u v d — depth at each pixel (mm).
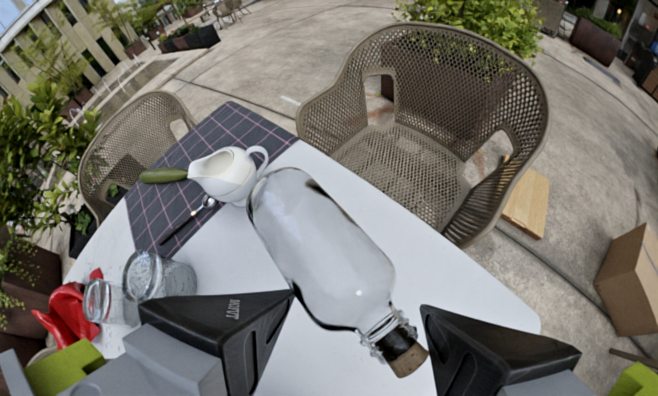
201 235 326
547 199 815
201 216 343
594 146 876
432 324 66
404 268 241
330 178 325
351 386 189
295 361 214
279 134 394
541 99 297
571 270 644
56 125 643
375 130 743
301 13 3484
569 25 2444
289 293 84
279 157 369
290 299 83
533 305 655
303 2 4281
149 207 391
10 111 372
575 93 1169
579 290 581
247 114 455
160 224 359
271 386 202
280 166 358
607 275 471
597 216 686
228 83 2215
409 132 709
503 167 433
